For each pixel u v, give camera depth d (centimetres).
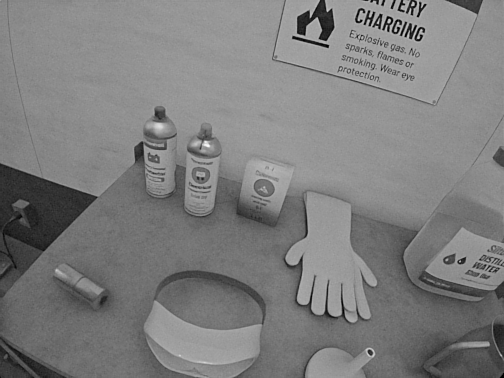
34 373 39.7
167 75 60.3
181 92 61.9
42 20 57.8
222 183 67.1
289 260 50.0
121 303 39.1
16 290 36.4
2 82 70.4
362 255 56.2
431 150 57.1
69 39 59.5
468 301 50.4
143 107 66.1
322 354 36.7
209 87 59.9
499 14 39.6
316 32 49.4
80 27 57.4
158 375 32.5
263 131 63.2
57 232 107.1
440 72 48.2
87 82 65.2
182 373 33.3
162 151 52.1
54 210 98.8
